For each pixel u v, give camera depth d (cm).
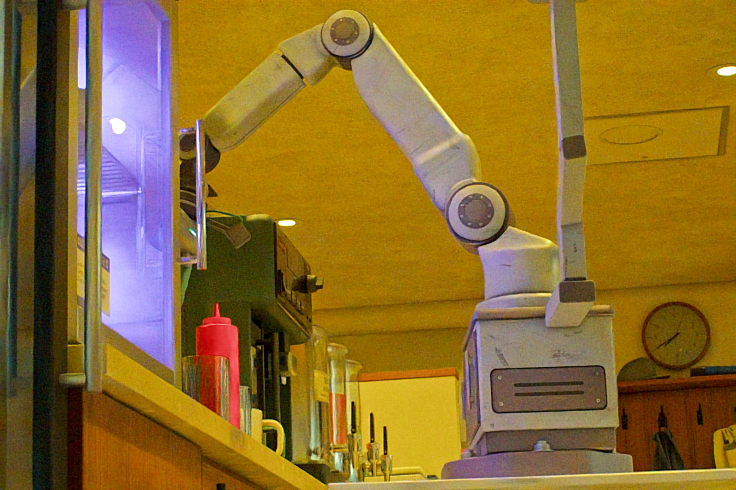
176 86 220.4
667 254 684.8
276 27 443.7
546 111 514.2
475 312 210.2
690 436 719.2
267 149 539.5
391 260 678.1
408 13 437.9
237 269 287.2
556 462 204.8
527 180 581.3
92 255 163.6
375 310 753.3
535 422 207.2
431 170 224.5
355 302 745.5
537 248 217.6
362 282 711.2
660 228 646.5
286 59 232.8
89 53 168.4
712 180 588.8
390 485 190.1
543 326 210.0
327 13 436.1
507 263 217.5
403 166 561.4
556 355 209.2
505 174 573.8
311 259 672.2
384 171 565.9
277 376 287.0
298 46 232.8
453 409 485.2
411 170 565.9
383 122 227.9
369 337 744.4
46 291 161.9
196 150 217.1
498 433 207.2
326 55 231.4
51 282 162.1
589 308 201.0
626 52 469.5
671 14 444.3
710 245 673.6
